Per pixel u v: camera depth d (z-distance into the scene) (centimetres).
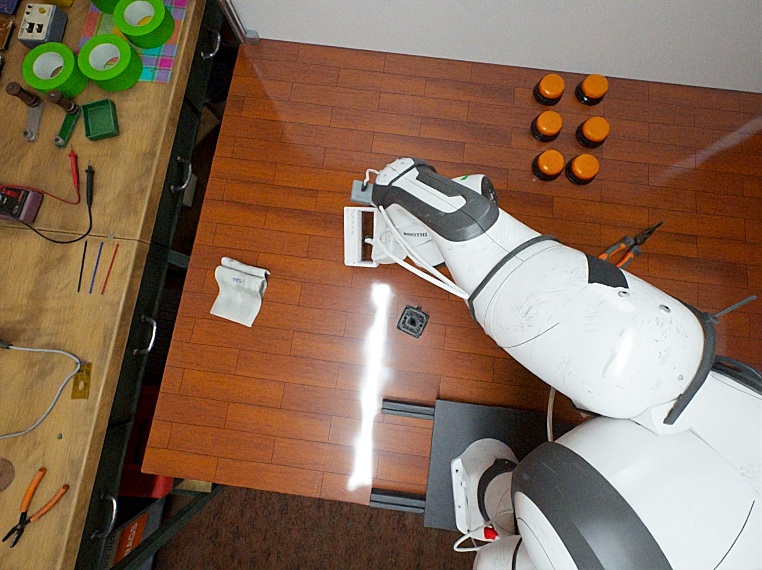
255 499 146.6
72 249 74.4
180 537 144.2
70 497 66.1
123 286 73.0
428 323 81.5
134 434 115.0
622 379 17.6
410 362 80.0
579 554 15.5
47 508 64.8
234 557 142.9
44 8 80.4
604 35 80.8
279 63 93.3
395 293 82.7
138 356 84.0
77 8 84.7
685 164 88.1
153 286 86.6
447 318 81.7
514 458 69.5
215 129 153.4
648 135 89.5
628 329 17.6
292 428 77.6
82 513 67.9
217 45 96.6
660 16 74.7
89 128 78.6
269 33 92.7
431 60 93.4
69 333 71.4
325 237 85.1
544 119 85.9
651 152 88.7
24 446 67.7
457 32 85.0
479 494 60.7
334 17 85.3
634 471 17.0
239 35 91.8
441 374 79.5
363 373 79.6
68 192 76.6
